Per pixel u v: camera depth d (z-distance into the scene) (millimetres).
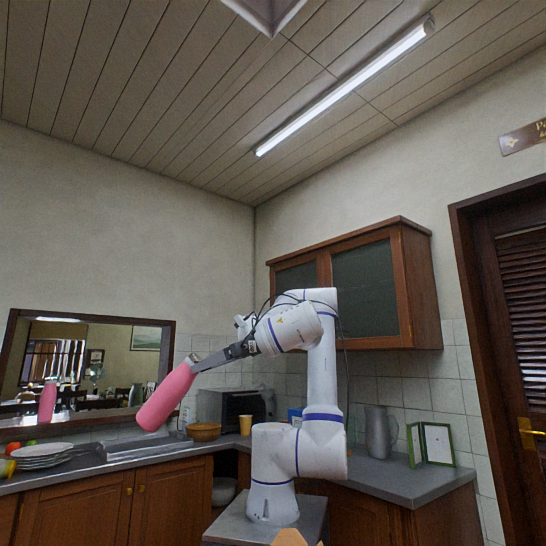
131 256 2381
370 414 1700
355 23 1480
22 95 1881
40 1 1400
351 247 1861
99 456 1694
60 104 1943
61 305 2046
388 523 1226
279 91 1849
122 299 2280
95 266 2215
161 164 2535
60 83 1798
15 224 1986
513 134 1613
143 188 2547
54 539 1409
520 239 1668
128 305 2296
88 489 1509
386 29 1506
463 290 1657
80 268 2155
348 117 2048
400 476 1390
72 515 1459
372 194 2195
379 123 2099
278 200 2965
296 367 2440
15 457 1506
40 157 2146
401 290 1587
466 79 1776
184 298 2571
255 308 2948
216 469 2430
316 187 2618
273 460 1205
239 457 1940
